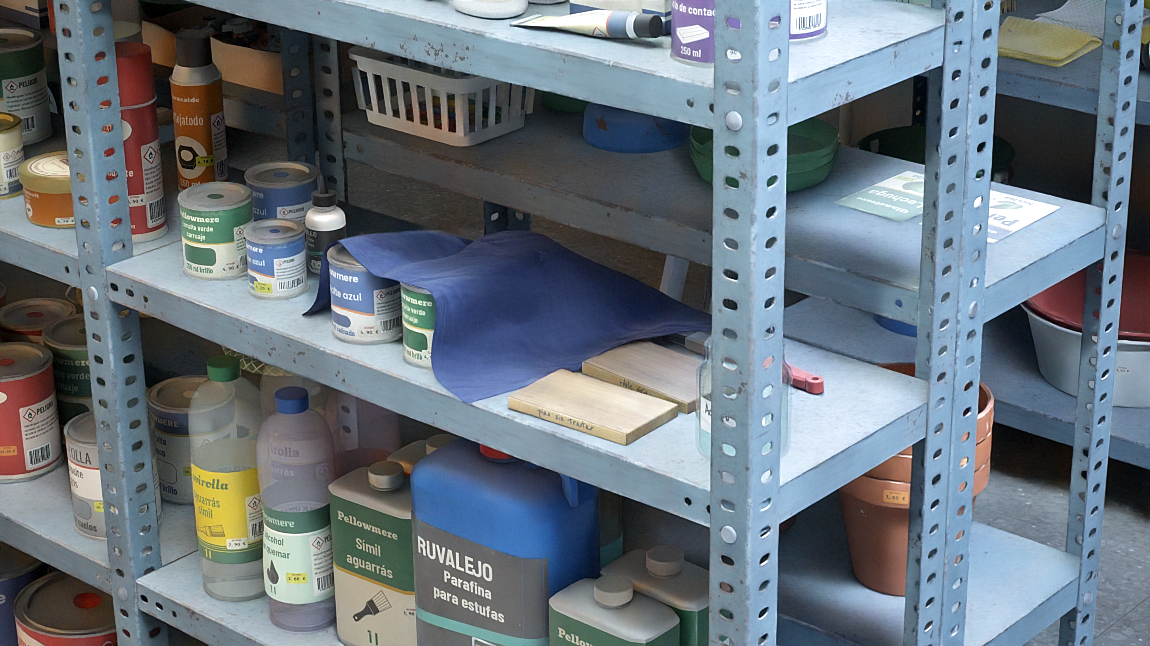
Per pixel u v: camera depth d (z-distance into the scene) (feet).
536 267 7.164
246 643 7.953
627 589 6.855
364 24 6.637
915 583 7.176
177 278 7.748
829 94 6.015
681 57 6.030
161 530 8.647
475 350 7.036
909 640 7.261
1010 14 12.287
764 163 5.857
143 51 7.877
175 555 8.465
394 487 7.597
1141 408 11.847
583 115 8.452
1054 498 12.092
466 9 6.479
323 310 7.479
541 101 8.613
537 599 7.079
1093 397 7.581
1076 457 7.849
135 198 8.005
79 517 8.600
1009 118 13.441
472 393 6.865
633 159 7.994
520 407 6.737
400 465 7.631
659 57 6.086
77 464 8.498
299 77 8.310
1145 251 12.585
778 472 6.254
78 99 7.651
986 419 7.495
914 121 13.673
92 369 8.067
